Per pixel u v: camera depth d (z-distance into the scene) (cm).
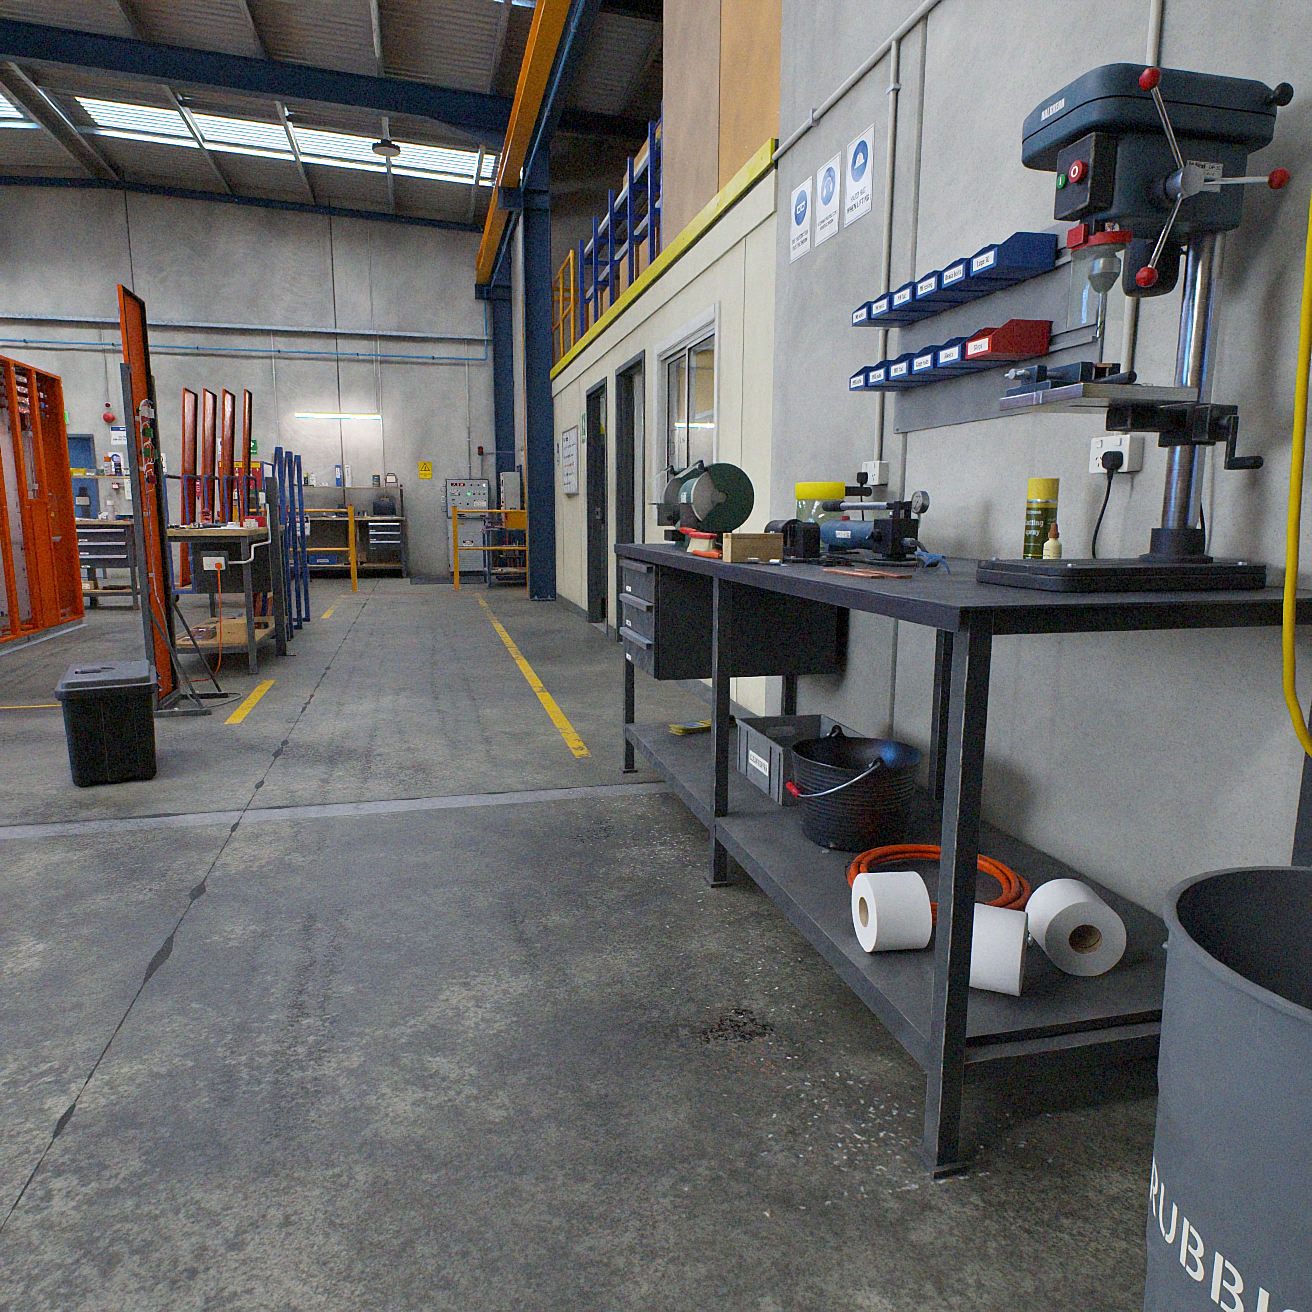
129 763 351.7
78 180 1271.5
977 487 251.8
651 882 259.8
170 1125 156.9
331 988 201.8
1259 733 169.1
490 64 925.9
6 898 247.6
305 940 224.2
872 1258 129.5
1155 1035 152.7
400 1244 131.7
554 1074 171.4
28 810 319.6
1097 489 207.2
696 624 316.7
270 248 1341.3
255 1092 165.8
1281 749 164.8
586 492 836.4
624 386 695.2
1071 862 220.2
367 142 1141.9
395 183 1283.0
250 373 1361.8
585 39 754.2
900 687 296.8
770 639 324.1
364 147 1155.9
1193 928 105.5
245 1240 132.3
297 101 926.9
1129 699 200.1
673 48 525.3
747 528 430.5
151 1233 133.5
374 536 1371.0
